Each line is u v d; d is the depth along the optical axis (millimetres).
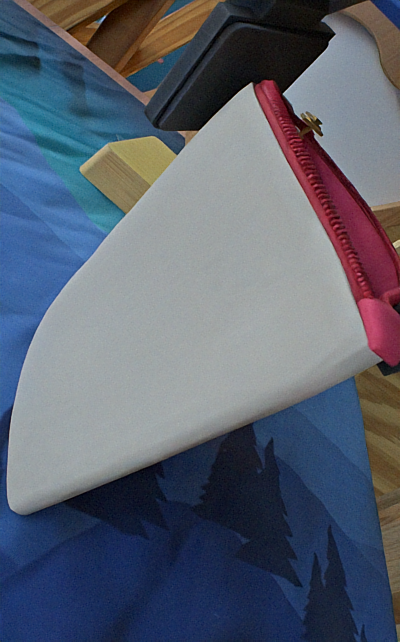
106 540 131
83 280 133
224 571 151
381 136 236
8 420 134
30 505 111
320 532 198
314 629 161
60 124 267
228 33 103
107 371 107
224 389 84
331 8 110
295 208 86
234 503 175
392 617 191
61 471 105
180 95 119
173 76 117
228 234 93
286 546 179
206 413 84
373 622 182
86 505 134
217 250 95
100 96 338
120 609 120
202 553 150
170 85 119
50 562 116
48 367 125
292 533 186
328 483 226
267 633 146
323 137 242
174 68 116
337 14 213
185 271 100
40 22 355
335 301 75
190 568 143
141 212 120
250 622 145
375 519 232
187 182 106
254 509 180
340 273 77
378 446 855
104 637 112
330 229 84
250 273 90
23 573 110
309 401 264
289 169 88
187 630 129
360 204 150
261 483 193
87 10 570
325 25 117
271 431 221
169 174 116
